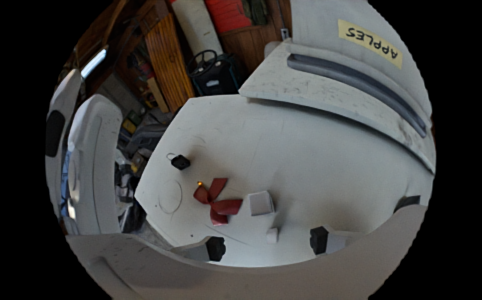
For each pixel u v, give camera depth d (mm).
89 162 56
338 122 202
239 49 1445
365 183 131
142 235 1218
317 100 178
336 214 131
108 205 73
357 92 160
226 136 266
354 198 129
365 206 113
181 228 189
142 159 1445
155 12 698
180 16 889
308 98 186
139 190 271
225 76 1111
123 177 1331
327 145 189
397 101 87
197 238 173
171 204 221
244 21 992
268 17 854
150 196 248
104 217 59
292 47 192
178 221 198
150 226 1275
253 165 215
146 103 3210
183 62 1431
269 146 224
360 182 136
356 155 159
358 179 140
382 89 113
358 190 132
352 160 159
